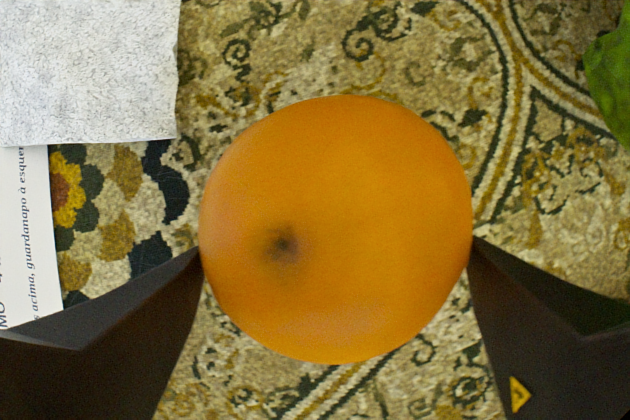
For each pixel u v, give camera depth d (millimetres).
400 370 119
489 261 87
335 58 165
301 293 82
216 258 96
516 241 126
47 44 177
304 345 83
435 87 153
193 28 182
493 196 134
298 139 97
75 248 159
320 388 122
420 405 112
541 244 123
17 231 164
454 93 151
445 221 86
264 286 87
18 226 164
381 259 80
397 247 80
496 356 75
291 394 123
